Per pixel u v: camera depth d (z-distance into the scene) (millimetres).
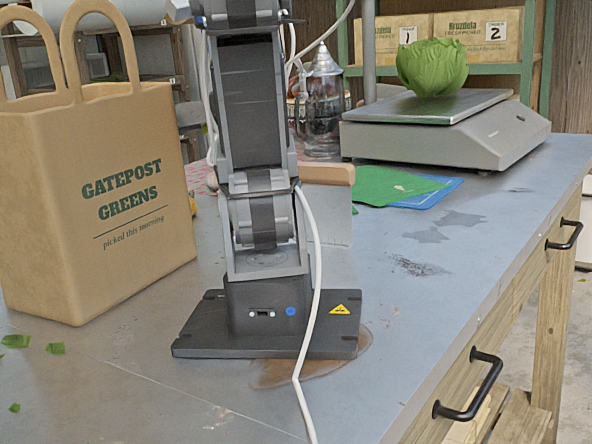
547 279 1344
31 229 622
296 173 550
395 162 1191
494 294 668
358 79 3326
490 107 1197
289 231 557
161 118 715
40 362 584
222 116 518
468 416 617
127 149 673
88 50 2944
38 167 581
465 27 2515
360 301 628
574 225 1091
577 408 1788
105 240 661
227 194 533
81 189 624
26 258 646
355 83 3344
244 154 538
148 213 714
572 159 1108
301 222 556
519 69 2410
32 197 602
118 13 640
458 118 1056
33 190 597
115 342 609
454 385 683
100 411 504
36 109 710
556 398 1433
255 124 525
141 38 2870
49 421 496
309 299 601
